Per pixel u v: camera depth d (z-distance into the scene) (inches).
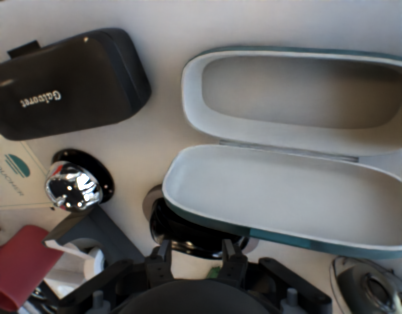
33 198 15.23
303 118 8.30
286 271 6.33
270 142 8.15
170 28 7.96
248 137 8.39
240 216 7.17
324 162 7.76
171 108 9.50
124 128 10.59
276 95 8.12
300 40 7.23
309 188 7.73
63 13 8.58
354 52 6.36
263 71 7.83
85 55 7.26
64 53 7.40
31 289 15.43
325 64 7.29
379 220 6.86
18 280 14.71
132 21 8.14
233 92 8.43
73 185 11.27
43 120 9.08
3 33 9.60
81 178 11.45
